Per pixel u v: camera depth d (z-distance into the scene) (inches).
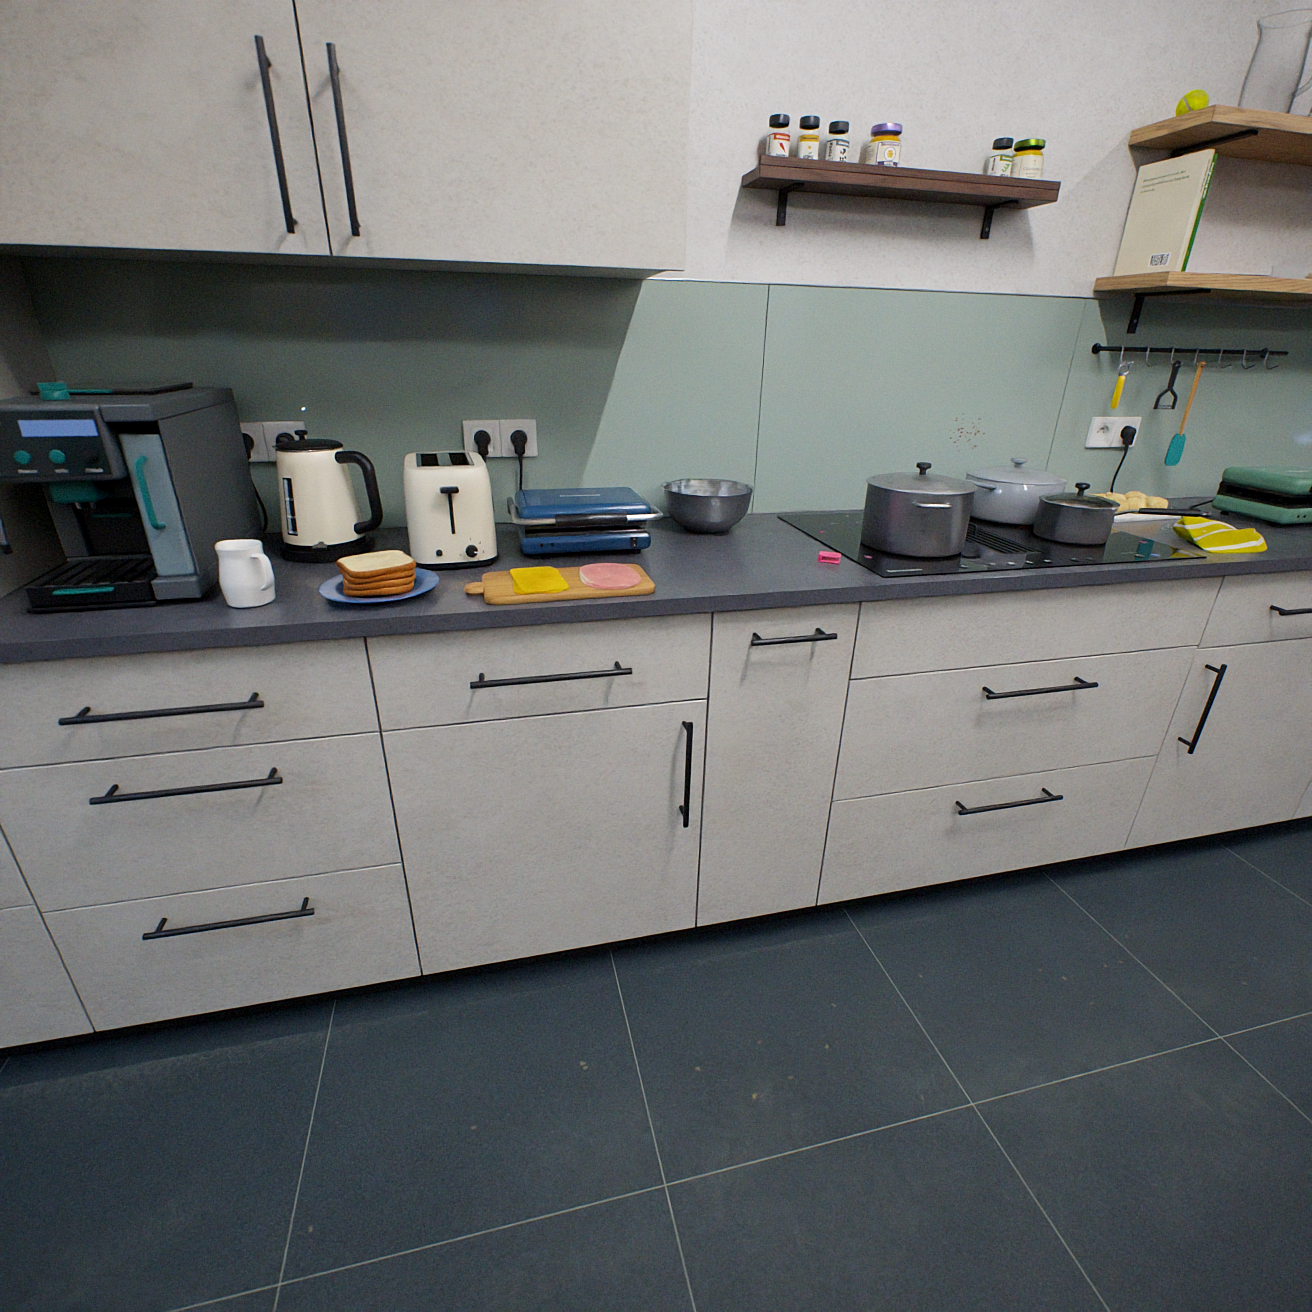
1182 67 65.37
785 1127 50.67
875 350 69.04
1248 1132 50.77
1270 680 68.12
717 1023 58.39
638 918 60.66
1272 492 71.61
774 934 67.36
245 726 45.41
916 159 63.11
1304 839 81.89
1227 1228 45.11
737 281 63.32
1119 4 61.88
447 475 50.58
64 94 38.40
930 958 65.01
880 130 58.78
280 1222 44.55
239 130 40.82
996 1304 41.35
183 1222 44.42
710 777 56.28
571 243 47.28
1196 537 64.27
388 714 47.46
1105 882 74.72
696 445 68.60
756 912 63.88
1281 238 75.06
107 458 40.88
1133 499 74.46
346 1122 50.39
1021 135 64.42
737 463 70.35
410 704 47.55
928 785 62.59
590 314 61.59
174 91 39.45
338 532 54.56
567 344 62.13
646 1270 42.63
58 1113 50.47
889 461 74.28
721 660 52.07
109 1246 43.12
